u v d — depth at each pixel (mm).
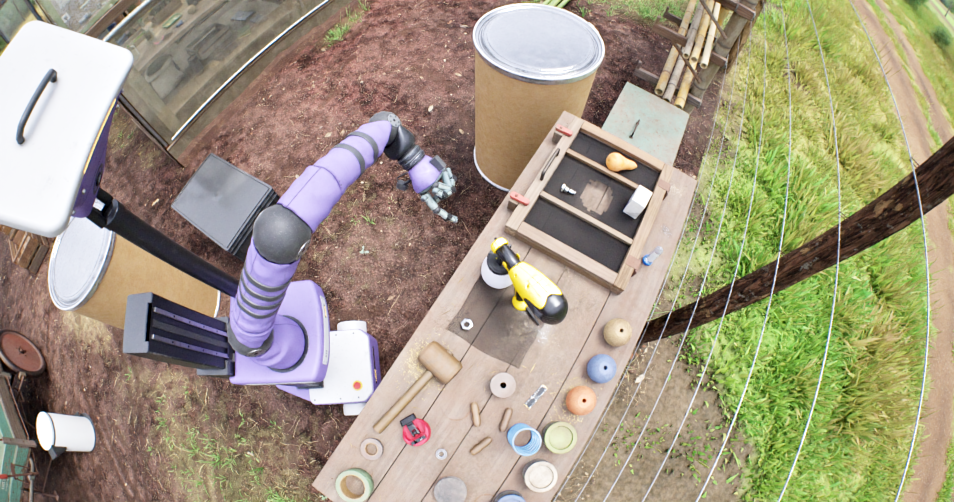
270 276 569
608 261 1135
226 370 860
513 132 1699
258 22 2496
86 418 1510
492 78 1475
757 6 2060
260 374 894
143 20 3118
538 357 1055
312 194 566
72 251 1068
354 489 897
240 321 653
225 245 1601
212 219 1658
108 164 2375
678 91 2128
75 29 1935
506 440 962
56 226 249
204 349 783
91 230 1108
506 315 1103
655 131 1839
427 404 1002
